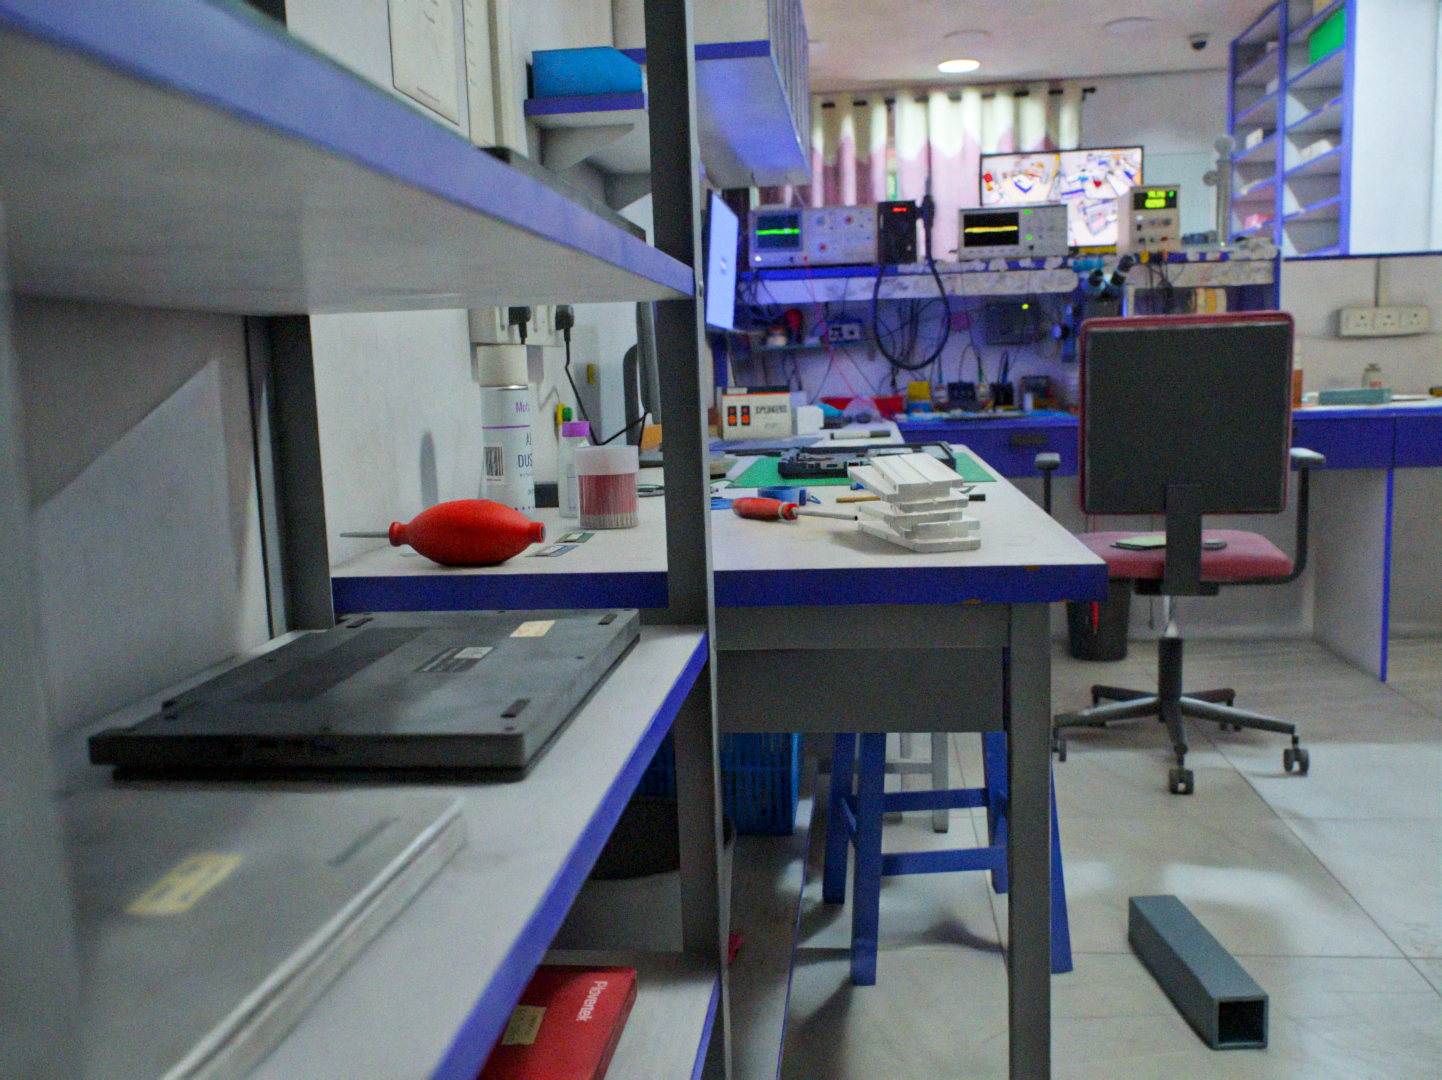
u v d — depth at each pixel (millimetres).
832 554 1065
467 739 620
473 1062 393
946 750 2472
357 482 1172
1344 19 5227
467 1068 387
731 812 2082
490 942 444
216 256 531
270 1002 378
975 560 1005
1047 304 4032
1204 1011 1704
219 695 715
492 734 618
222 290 714
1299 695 3415
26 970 185
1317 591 3998
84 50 207
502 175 444
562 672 741
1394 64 5019
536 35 1847
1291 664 3758
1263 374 2546
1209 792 2682
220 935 409
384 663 782
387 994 409
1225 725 3095
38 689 188
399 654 806
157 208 386
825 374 4137
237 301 808
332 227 447
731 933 1695
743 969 1617
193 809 532
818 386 4144
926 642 1016
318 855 475
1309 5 5839
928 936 2054
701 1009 935
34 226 417
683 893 1024
